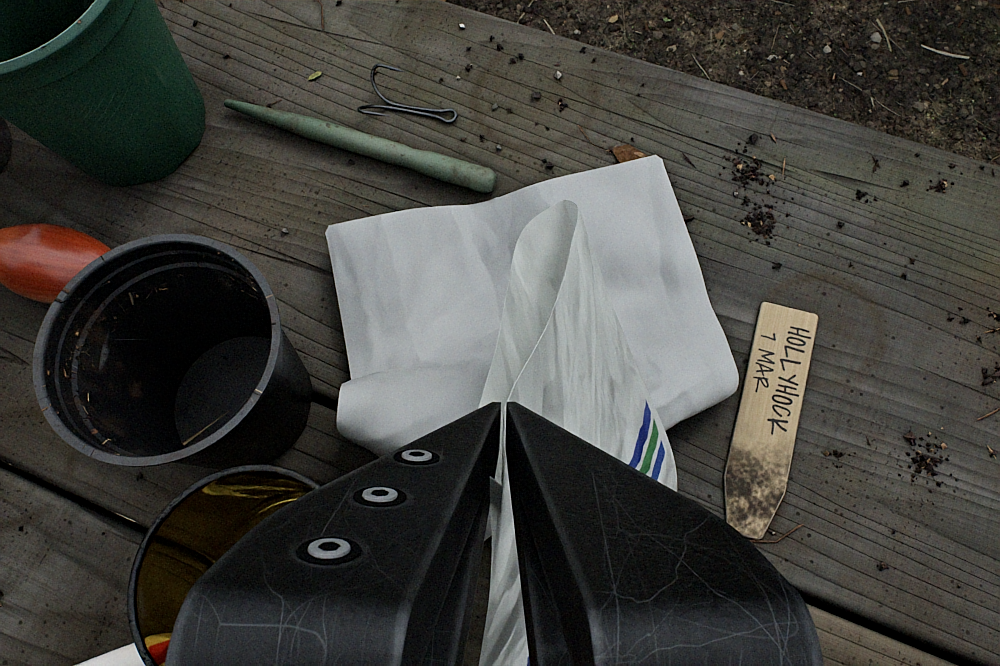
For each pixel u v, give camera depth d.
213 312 0.363
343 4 0.453
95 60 0.334
